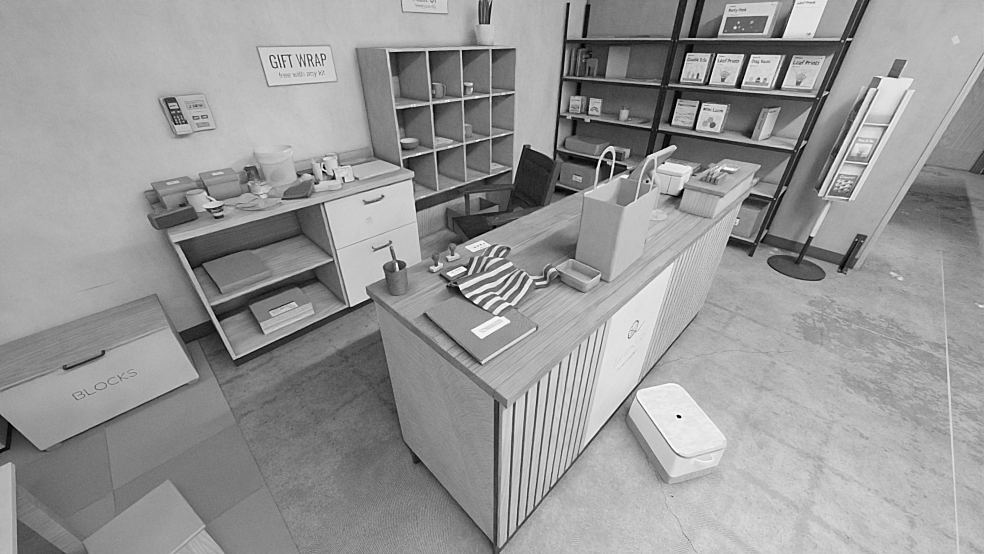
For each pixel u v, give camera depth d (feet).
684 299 6.534
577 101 13.035
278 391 6.665
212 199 6.144
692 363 7.219
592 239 4.141
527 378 3.035
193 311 7.567
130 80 5.754
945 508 4.994
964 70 7.663
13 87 5.021
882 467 5.471
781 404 6.411
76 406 5.686
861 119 8.049
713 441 5.119
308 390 6.683
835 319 8.333
